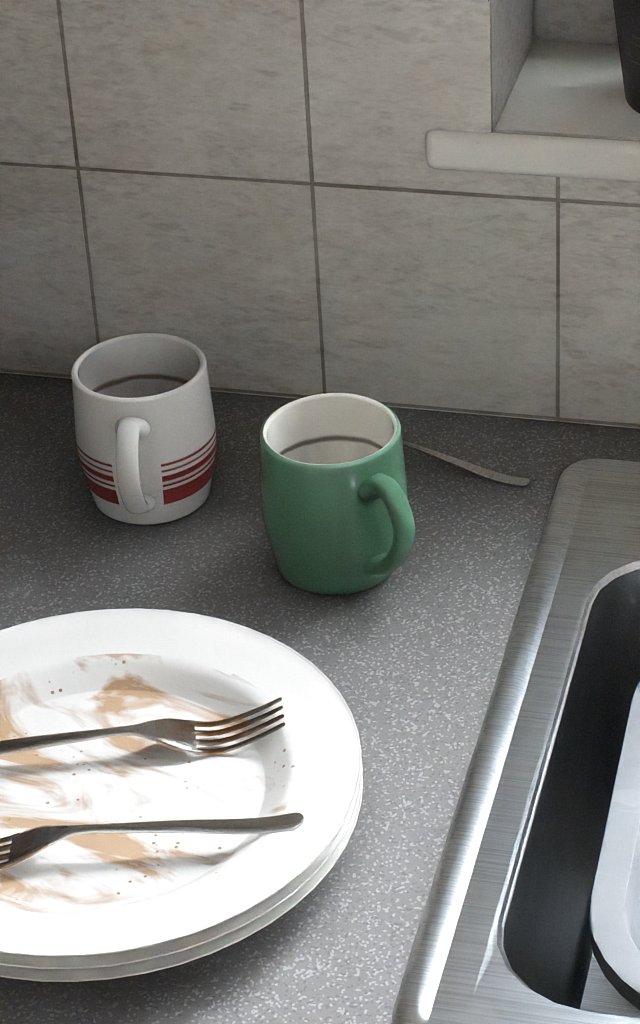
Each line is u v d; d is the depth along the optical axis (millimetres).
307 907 1182
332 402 1406
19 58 1493
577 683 1340
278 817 1182
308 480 1347
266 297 1543
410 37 1421
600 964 1181
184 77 1472
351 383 1563
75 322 1590
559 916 1312
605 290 1480
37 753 1255
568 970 1346
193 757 1246
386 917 1173
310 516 1359
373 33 1425
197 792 1222
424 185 1471
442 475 1495
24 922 1131
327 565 1376
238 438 1543
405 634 1361
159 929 1119
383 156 1468
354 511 1357
